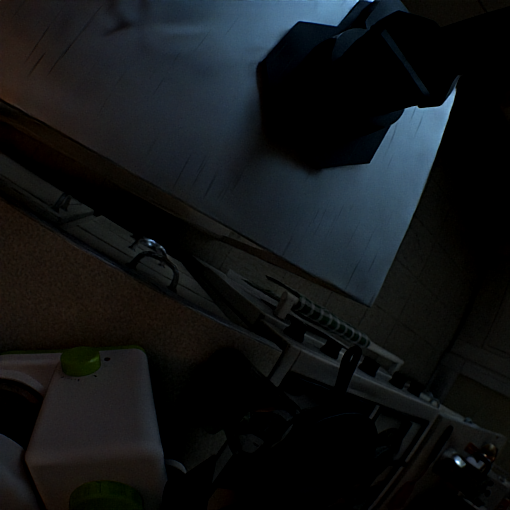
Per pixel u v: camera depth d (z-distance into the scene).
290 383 0.505
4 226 0.295
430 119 0.476
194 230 1.301
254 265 1.431
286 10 0.349
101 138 0.295
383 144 0.439
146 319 0.378
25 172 0.769
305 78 0.341
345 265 0.441
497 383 1.720
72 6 0.253
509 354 1.776
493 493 1.052
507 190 2.301
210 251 1.341
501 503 1.017
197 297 0.637
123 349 0.350
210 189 0.350
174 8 0.298
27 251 0.310
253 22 0.336
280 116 0.360
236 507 0.508
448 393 2.007
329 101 0.322
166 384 0.400
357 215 0.437
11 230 0.299
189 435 0.424
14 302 0.309
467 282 2.177
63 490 0.174
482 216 2.151
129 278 0.363
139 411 0.239
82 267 0.338
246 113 0.352
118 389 0.267
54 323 0.332
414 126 0.461
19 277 0.309
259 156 0.367
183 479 0.176
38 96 0.261
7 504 0.152
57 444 0.181
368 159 0.420
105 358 0.321
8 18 0.227
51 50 0.256
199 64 0.322
